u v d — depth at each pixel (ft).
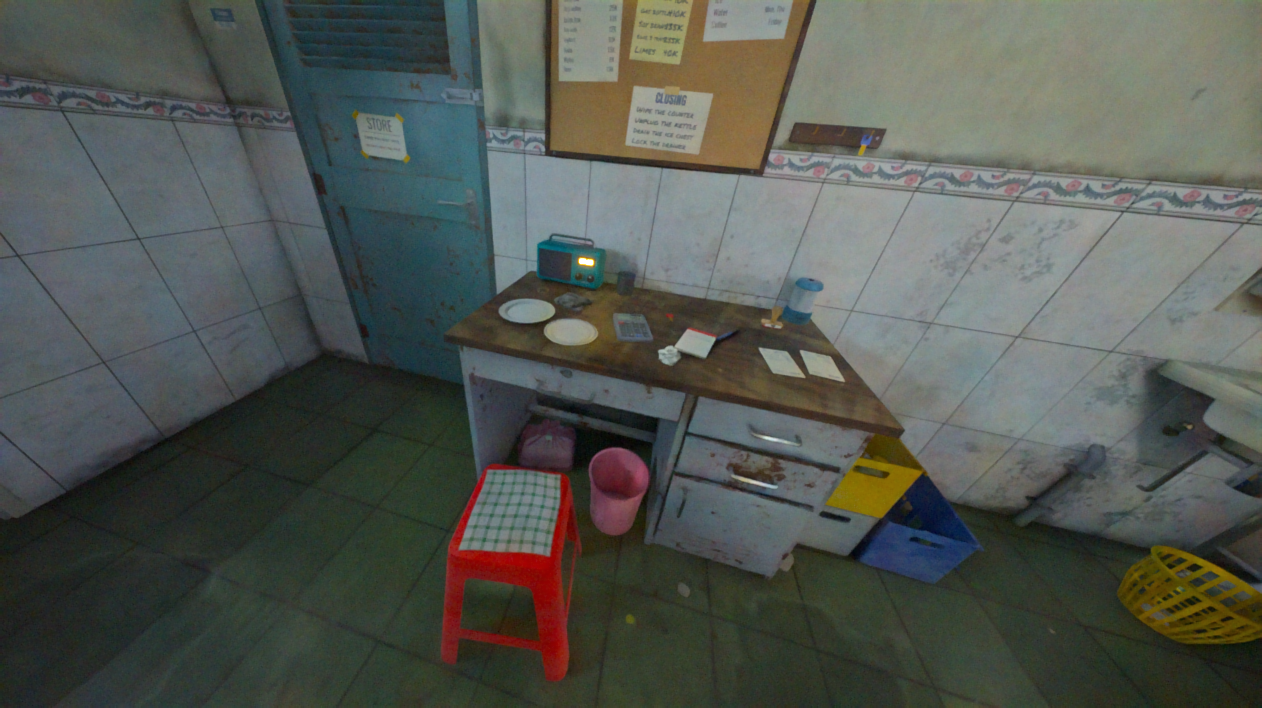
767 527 3.044
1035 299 3.266
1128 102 2.542
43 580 3.004
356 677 2.637
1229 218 2.691
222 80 4.264
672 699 2.669
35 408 3.416
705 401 2.558
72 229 3.433
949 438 4.151
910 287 3.479
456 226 4.486
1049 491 4.067
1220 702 2.934
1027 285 3.229
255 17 3.802
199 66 4.094
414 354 5.816
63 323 3.485
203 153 4.271
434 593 3.161
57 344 3.473
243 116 4.422
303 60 3.933
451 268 4.825
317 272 5.444
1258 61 2.315
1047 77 2.581
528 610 3.106
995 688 2.892
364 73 3.810
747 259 3.740
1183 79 2.429
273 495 3.870
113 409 3.931
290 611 2.956
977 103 2.737
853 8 2.658
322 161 4.473
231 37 3.976
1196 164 2.605
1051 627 3.339
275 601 3.009
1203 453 3.463
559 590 2.395
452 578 2.307
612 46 3.103
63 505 3.581
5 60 2.941
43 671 2.523
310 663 2.679
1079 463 3.908
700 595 3.330
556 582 2.314
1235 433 2.832
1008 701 2.825
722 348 2.965
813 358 2.933
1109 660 3.137
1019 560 3.923
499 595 3.190
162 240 4.063
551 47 3.222
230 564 3.232
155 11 3.690
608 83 3.246
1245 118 2.443
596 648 2.906
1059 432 3.798
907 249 3.329
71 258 3.459
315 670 2.646
